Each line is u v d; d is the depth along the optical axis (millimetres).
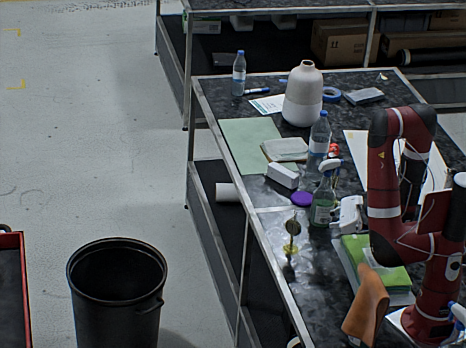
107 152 5403
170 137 5603
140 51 6624
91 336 3714
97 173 5201
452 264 2839
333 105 4379
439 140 4159
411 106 2827
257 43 6126
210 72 5702
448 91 6019
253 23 6412
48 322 4121
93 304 3579
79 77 6206
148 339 3792
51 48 6565
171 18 6387
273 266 3284
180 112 5734
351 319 2889
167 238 4723
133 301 3569
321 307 3109
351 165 3918
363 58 5726
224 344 4080
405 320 3043
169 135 5623
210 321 4203
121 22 7047
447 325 2958
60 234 4688
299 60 5944
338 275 3265
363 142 4088
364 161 3948
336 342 2966
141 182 5154
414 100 4484
